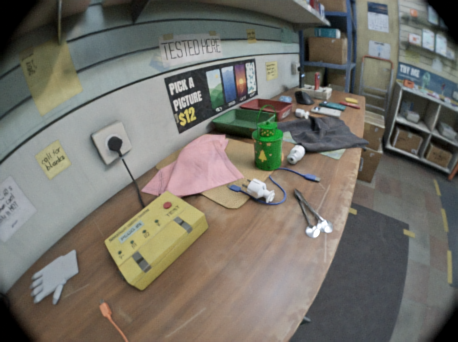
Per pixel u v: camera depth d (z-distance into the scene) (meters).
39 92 0.210
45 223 0.294
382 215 1.077
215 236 0.326
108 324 0.186
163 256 0.263
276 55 0.898
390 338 0.425
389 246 0.871
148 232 0.293
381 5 0.921
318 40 1.042
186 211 0.325
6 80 0.128
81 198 0.377
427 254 0.699
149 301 0.229
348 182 0.387
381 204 1.160
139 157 0.497
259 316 0.203
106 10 0.240
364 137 1.218
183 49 0.465
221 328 0.194
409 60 1.108
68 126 0.302
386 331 0.470
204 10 0.446
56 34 0.180
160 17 0.357
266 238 0.309
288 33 0.912
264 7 0.547
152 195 0.440
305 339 0.599
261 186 0.365
